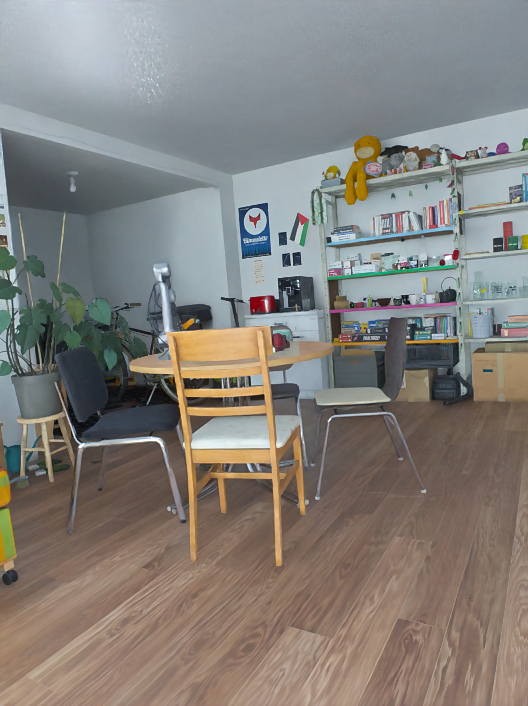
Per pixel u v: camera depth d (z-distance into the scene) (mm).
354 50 3032
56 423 3976
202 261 5834
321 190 4687
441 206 4238
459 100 3981
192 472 1951
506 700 1137
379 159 4956
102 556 2019
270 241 5679
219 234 5656
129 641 1473
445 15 2691
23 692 1286
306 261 5490
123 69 3034
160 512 2425
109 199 5908
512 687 1174
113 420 2491
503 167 4244
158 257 6159
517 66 3399
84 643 1476
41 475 3142
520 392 4030
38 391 2958
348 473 2753
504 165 4238
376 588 1647
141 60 2943
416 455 2954
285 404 4722
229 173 5731
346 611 1538
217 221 5649
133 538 2164
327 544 1976
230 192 5788
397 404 4332
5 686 1311
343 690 1219
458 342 4549
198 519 2311
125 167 4591
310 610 1559
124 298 6531
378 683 1232
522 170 4340
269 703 1198
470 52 3152
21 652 1450
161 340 2483
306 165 5350
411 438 3303
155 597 1698
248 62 3086
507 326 4114
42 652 1445
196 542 1947
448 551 1839
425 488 2450
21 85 3108
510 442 3035
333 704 1178
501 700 1139
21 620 1611
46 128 3641
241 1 2435
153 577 1830
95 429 2285
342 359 4777
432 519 2111
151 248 6198
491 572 1674
